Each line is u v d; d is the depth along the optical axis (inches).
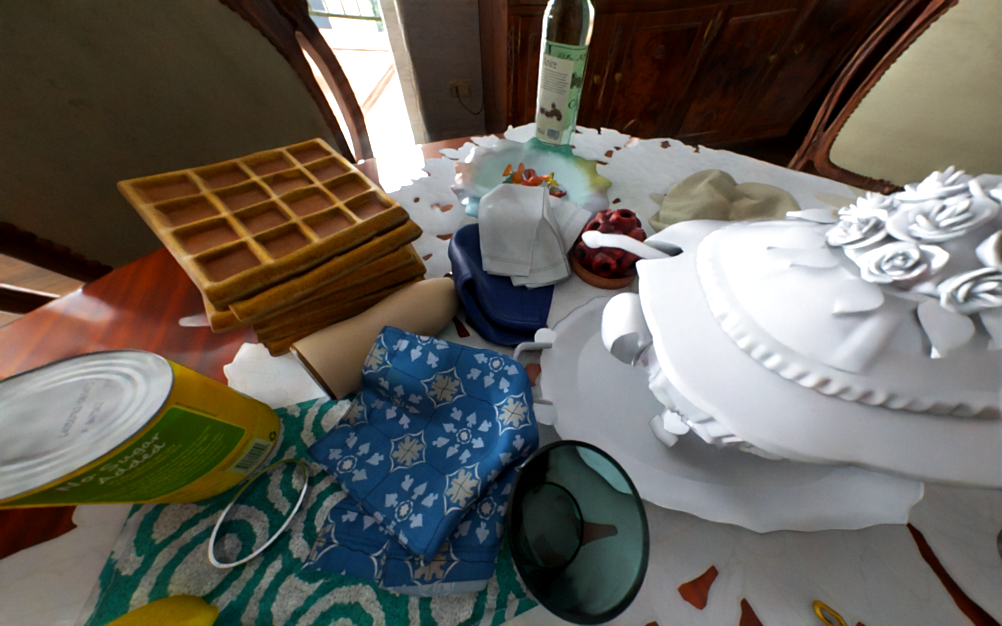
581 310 14.14
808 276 6.72
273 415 10.92
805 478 11.28
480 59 67.60
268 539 9.41
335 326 10.54
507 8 48.00
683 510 10.02
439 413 10.37
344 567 9.05
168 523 9.58
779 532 10.53
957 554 10.82
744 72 68.23
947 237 5.69
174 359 12.38
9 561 9.40
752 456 11.54
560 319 14.57
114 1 15.76
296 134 21.20
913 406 6.29
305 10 20.55
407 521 8.89
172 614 7.59
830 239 6.87
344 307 12.73
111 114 15.69
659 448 11.43
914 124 33.42
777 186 21.93
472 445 10.12
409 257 12.35
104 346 12.54
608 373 12.96
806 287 6.65
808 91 77.80
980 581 10.54
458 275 12.42
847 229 6.62
